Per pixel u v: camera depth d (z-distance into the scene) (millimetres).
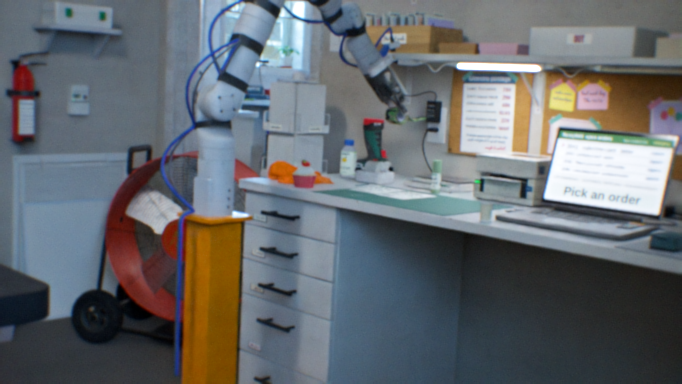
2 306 1167
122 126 3812
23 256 3516
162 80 3883
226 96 2102
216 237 2142
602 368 2433
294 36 8040
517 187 2290
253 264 2552
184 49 3820
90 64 3664
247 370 2598
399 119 2554
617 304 2391
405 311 2563
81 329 3307
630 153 2046
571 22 2443
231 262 2188
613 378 2411
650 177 2001
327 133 3159
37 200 3566
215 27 5224
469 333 2754
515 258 2617
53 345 3261
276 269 2480
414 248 2556
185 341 2226
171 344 3348
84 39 3630
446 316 2716
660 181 1984
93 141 3719
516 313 2625
